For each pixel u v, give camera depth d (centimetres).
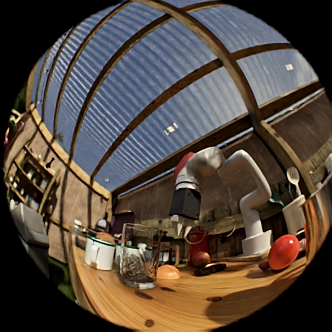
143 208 119.5
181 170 30.1
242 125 76.5
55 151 108.1
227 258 35.3
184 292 9.1
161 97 71.3
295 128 42.8
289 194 30.8
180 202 23.9
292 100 41.7
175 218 21.8
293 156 30.2
